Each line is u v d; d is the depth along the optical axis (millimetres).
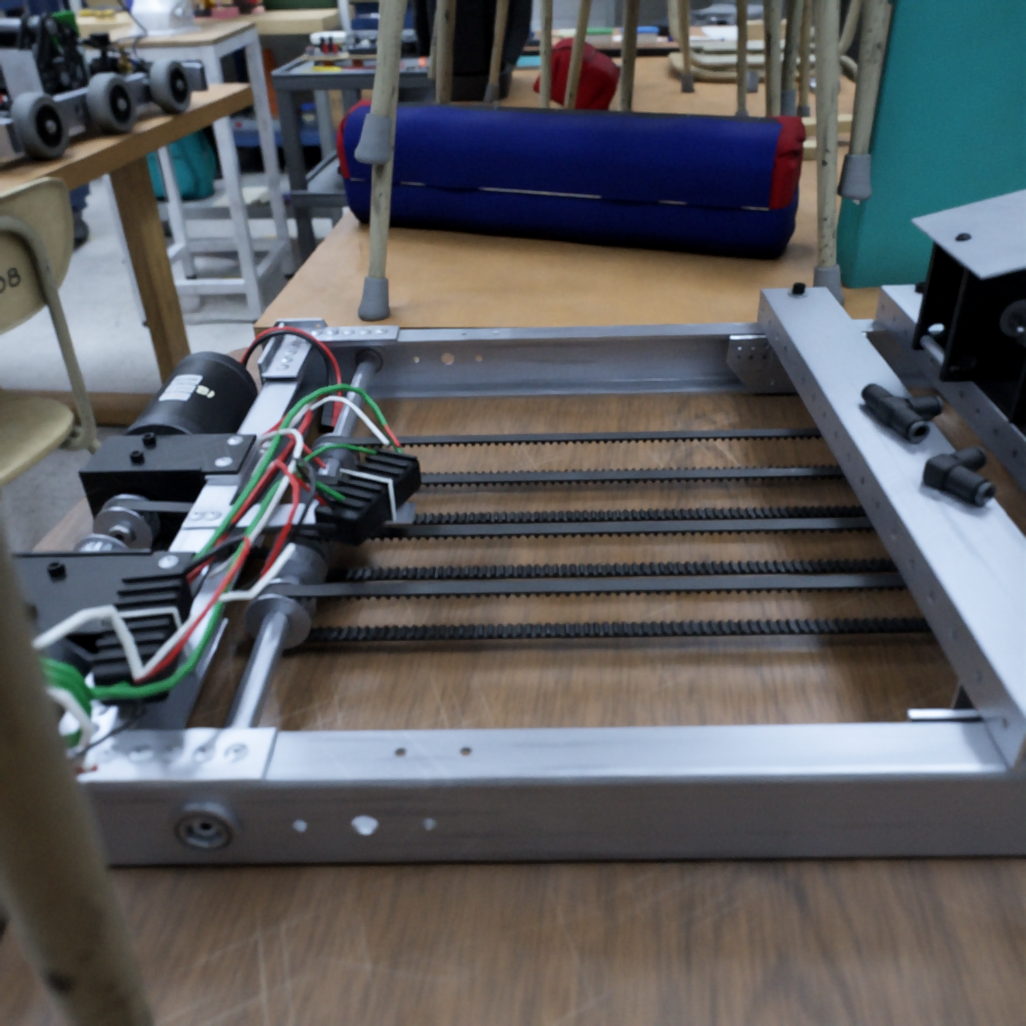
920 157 870
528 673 476
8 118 1521
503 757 362
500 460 661
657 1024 325
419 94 4931
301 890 373
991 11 808
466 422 712
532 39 2474
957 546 428
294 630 477
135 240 2057
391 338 718
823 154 829
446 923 359
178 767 359
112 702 375
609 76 1604
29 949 181
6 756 141
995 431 546
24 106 1503
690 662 480
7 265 1188
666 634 480
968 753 357
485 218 1093
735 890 368
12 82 1684
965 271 532
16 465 1324
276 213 3145
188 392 619
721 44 2258
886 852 374
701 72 2027
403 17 777
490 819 365
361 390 533
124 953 200
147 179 2057
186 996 338
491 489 628
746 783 353
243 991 339
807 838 370
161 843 374
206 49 2490
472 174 1062
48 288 1247
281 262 3236
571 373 757
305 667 484
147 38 2526
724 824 366
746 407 720
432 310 914
